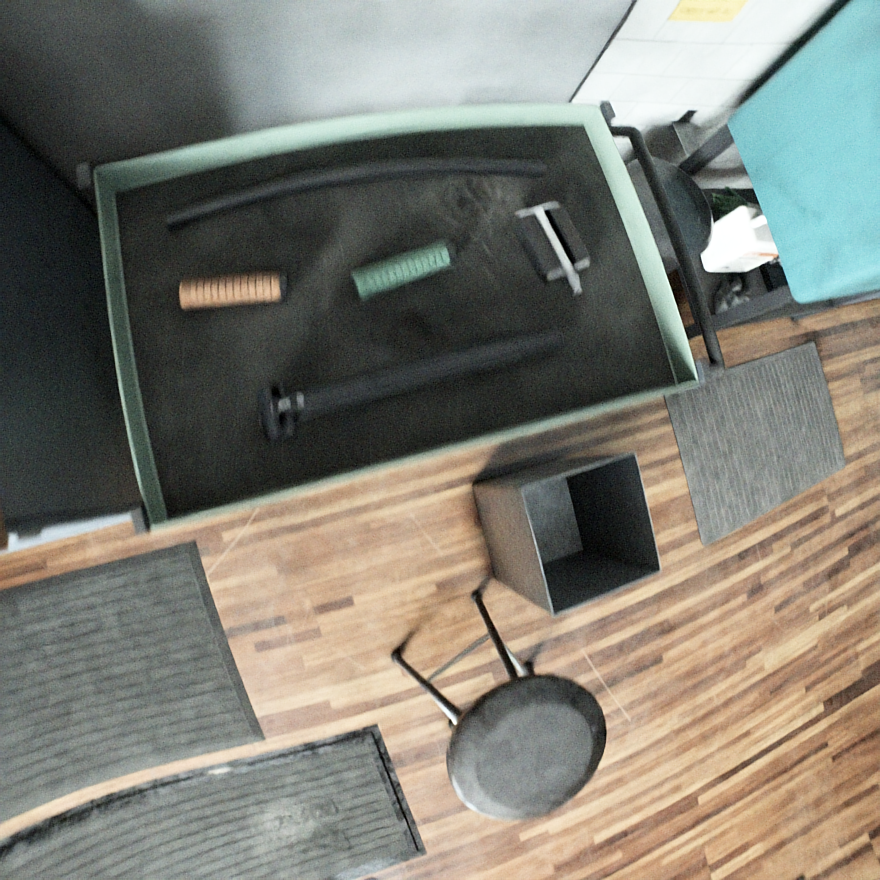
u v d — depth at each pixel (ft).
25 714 3.624
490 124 2.084
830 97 2.647
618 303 2.150
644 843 4.829
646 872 4.811
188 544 4.095
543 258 1.981
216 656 4.055
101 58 2.020
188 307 1.718
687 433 5.217
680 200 3.509
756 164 3.267
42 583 3.751
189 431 1.739
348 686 4.302
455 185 2.027
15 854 3.556
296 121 2.936
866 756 5.636
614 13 2.536
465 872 4.372
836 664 5.613
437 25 2.390
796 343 5.756
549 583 4.117
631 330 2.154
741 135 3.297
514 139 2.108
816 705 5.498
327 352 1.868
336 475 1.846
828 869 5.361
